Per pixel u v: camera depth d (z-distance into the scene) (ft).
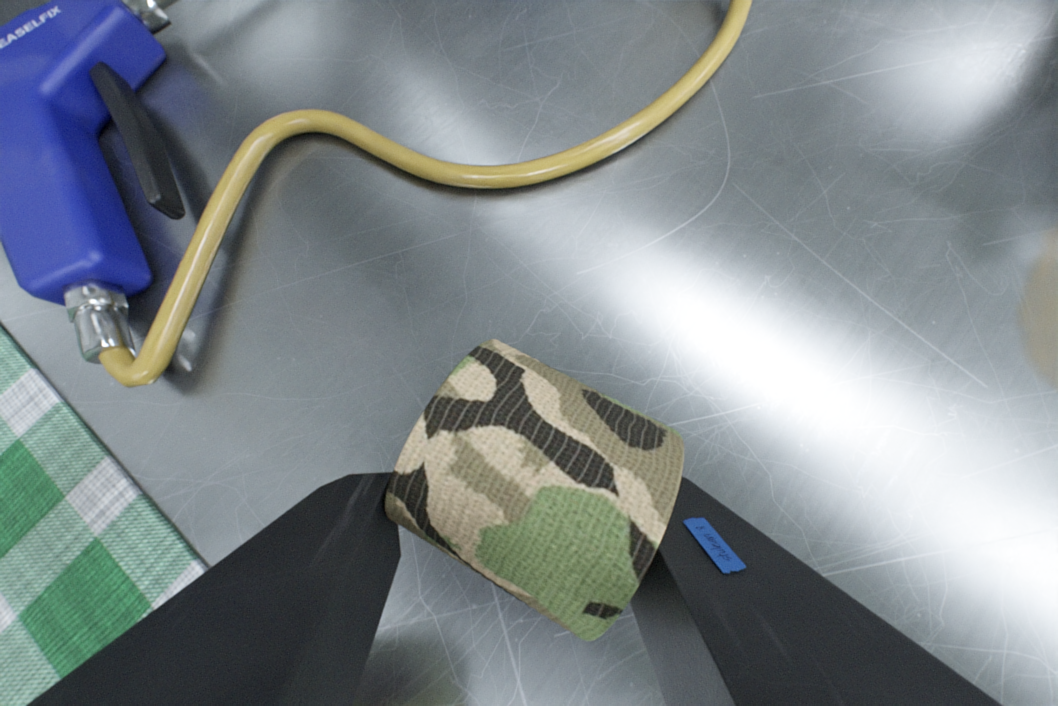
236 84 0.563
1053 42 0.500
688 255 0.455
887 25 0.522
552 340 0.439
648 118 0.475
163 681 0.167
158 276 0.490
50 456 0.433
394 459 0.416
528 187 0.491
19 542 0.411
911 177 0.464
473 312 0.453
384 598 0.291
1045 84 0.486
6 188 0.442
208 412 0.441
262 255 0.488
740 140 0.491
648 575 0.256
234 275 0.484
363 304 0.464
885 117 0.487
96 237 0.430
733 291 0.441
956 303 0.423
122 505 0.415
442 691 0.360
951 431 0.391
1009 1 0.521
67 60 0.495
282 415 0.435
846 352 0.417
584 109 0.516
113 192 0.500
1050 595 0.352
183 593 0.208
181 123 0.550
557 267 0.461
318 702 0.189
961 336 0.413
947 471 0.382
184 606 0.201
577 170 0.493
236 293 0.477
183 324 0.440
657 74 0.524
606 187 0.485
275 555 0.232
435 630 0.373
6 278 0.502
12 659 0.383
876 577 0.363
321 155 0.522
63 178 0.445
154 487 0.423
